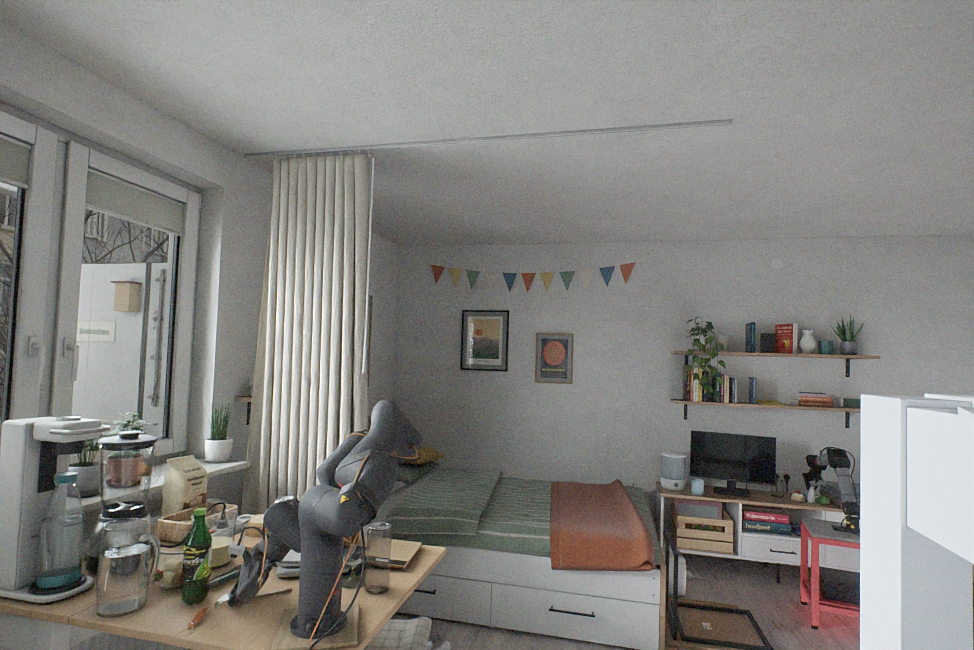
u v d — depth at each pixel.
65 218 1.814
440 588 2.668
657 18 1.422
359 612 1.251
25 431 1.276
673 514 3.632
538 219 3.446
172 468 1.814
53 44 1.638
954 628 0.377
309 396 2.313
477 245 4.257
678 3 1.361
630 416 3.913
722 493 3.473
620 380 3.943
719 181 2.639
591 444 3.969
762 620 2.800
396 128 2.154
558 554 2.494
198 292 2.420
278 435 2.338
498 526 2.643
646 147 2.260
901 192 2.711
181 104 2.007
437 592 2.671
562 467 4.011
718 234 3.676
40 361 1.699
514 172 2.609
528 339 4.121
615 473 3.918
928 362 3.485
